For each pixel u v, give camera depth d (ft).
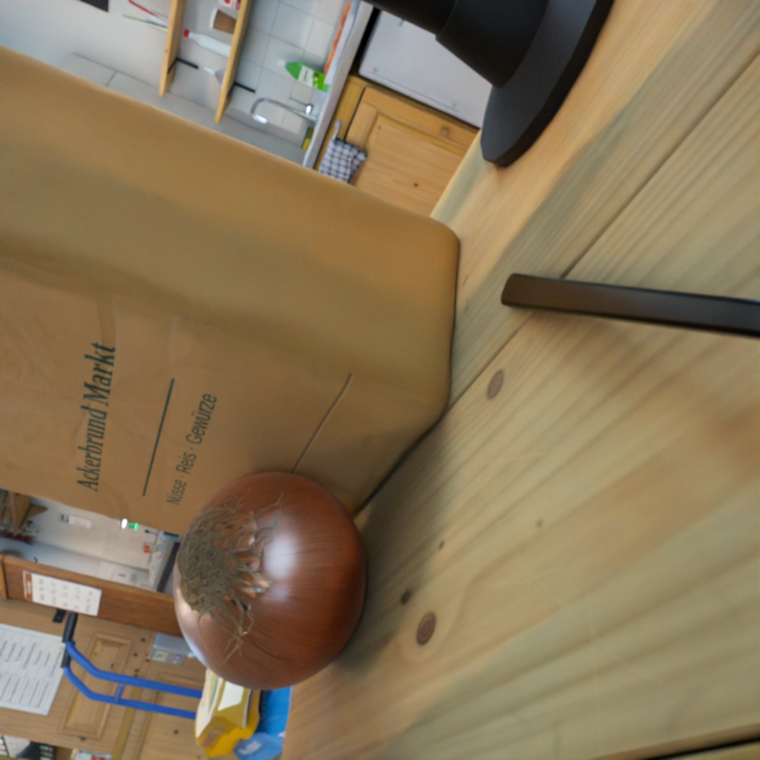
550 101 0.715
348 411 0.763
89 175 0.728
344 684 0.777
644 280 0.458
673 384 0.394
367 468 0.852
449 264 0.872
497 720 0.454
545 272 0.617
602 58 0.653
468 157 1.024
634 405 0.423
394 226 0.871
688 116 0.473
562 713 0.392
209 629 0.728
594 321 0.504
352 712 0.722
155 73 9.996
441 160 8.313
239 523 0.739
